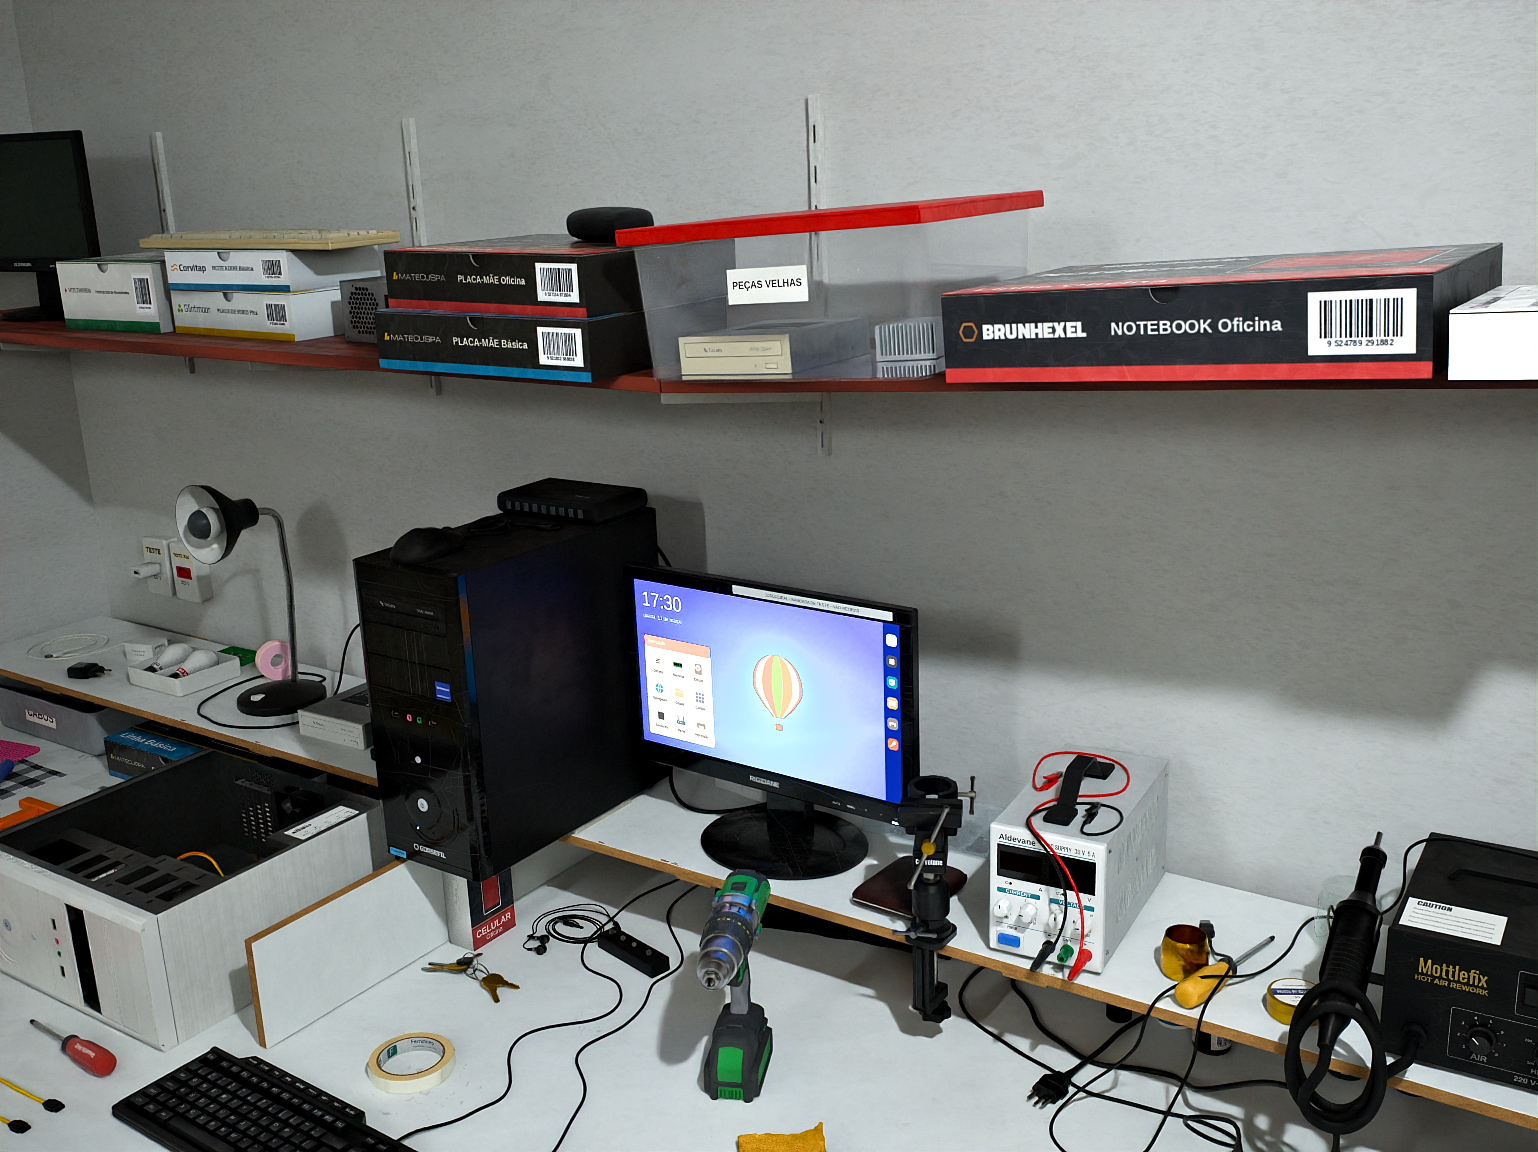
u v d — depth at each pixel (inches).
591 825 83.19
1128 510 73.45
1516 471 63.26
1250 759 73.06
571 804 81.30
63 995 78.11
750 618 75.86
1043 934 67.10
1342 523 67.83
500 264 70.59
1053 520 75.84
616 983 78.28
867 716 73.05
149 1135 67.30
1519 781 66.26
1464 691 66.64
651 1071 70.98
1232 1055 70.44
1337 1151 58.40
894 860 77.88
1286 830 72.92
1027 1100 67.78
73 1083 71.82
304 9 96.71
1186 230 68.53
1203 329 52.17
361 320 85.97
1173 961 65.71
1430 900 60.53
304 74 98.17
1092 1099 67.67
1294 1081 58.50
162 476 118.11
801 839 79.10
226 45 101.70
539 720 78.31
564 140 87.43
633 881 89.27
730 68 79.96
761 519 86.15
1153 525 72.91
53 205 102.89
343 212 99.30
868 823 82.16
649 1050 72.62
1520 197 60.69
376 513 104.84
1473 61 60.44
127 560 123.78
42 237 104.25
